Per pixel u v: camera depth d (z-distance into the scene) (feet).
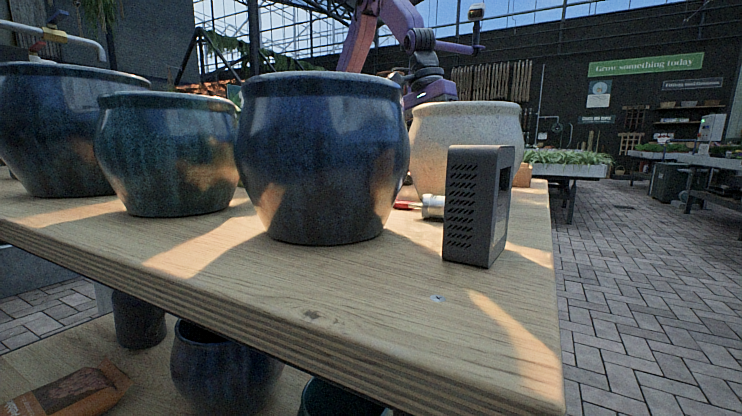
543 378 0.400
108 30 31.465
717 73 25.542
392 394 0.467
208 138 1.173
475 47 4.422
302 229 0.863
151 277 0.744
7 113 1.433
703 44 25.645
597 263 8.581
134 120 1.078
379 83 0.816
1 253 6.385
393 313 0.550
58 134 1.478
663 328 5.580
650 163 28.408
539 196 1.775
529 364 0.425
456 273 0.721
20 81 1.447
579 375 4.432
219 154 1.212
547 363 0.427
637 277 7.695
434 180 1.404
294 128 0.762
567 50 30.159
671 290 7.019
